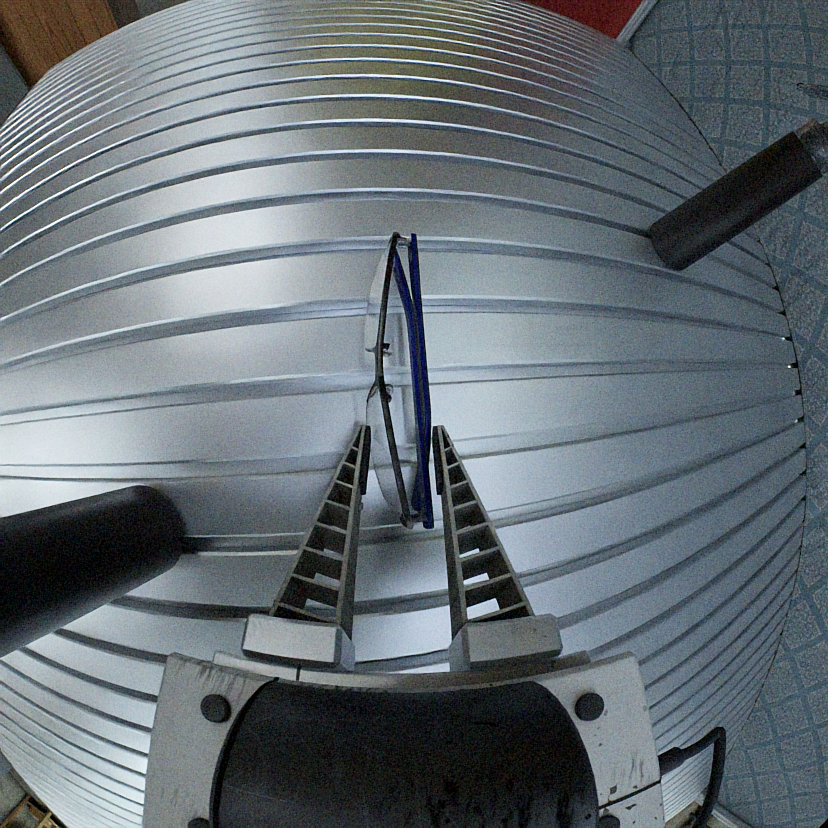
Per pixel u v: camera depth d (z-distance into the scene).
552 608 0.163
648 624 0.177
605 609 0.169
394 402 0.163
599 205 0.205
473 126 0.197
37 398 0.129
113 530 0.090
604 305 0.193
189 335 0.151
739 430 0.206
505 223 0.187
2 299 0.125
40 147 0.137
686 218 0.169
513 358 0.176
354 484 0.114
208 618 0.135
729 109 0.217
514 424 0.171
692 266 0.219
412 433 0.163
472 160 0.195
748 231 0.267
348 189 0.175
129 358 0.144
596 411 0.180
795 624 0.190
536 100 0.220
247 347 0.156
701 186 0.253
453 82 0.206
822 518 0.198
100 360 0.141
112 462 0.136
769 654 0.201
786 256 0.237
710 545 0.198
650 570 0.176
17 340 0.127
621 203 0.211
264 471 0.161
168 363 0.148
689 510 0.187
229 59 0.180
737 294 0.237
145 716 0.112
